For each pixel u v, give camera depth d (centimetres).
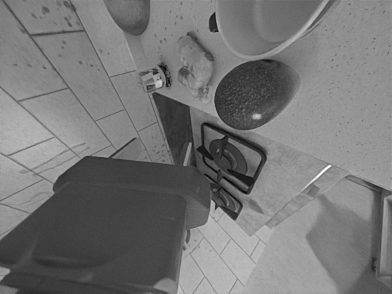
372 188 72.7
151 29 30.5
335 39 11.8
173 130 62.0
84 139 38.7
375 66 11.0
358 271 51.0
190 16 21.3
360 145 14.2
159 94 48.2
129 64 37.6
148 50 36.2
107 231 5.9
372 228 60.4
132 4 22.5
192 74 22.9
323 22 11.8
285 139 20.1
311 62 13.7
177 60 29.3
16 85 26.1
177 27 24.5
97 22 29.5
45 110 30.4
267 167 30.2
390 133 12.2
